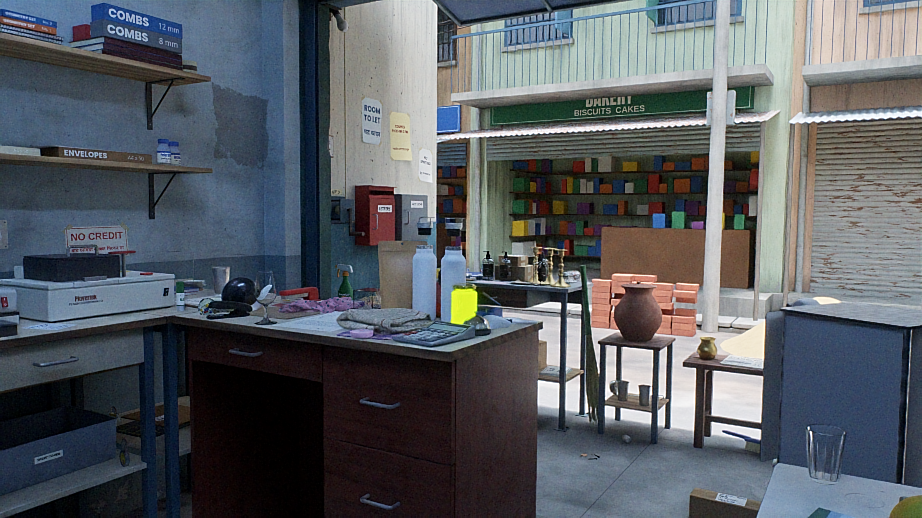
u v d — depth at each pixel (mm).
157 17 2739
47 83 2384
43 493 1892
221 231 3057
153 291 2251
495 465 1872
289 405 2560
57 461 1999
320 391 2542
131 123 2662
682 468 3235
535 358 2074
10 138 2289
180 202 2867
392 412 1752
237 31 3086
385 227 3943
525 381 2018
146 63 2435
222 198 3054
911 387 2122
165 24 2508
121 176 2635
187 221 2901
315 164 3264
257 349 1995
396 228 4068
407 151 4279
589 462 3304
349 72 3777
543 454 3408
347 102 3773
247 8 3129
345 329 1914
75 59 2306
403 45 4200
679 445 3556
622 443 3580
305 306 2207
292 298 2415
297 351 1912
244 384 2368
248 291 2218
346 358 1821
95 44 2340
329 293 3493
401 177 4242
